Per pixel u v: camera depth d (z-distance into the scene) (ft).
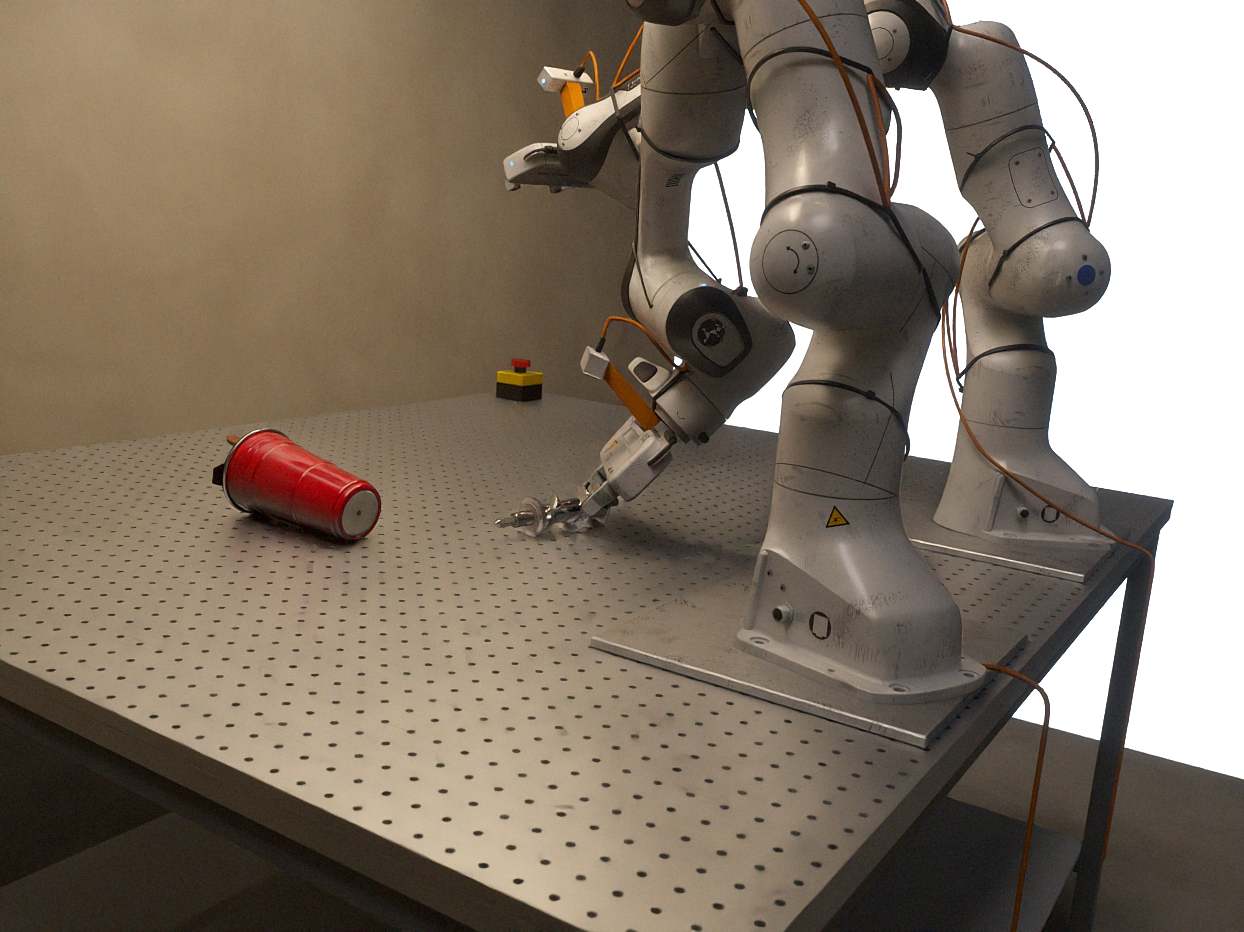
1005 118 4.385
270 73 6.547
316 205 7.003
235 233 6.525
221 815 2.559
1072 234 4.353
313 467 4.172
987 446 4.730
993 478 4.692
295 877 4.556
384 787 2.414
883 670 3.013
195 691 2.815
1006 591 4.132
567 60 8.937
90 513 4.283
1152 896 7.327
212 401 6.583
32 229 5.508
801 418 3.188
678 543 4.452
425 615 3.459
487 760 2.567
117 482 4.764
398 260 7.697
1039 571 4.377
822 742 2.782
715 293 4.184
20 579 3.518
